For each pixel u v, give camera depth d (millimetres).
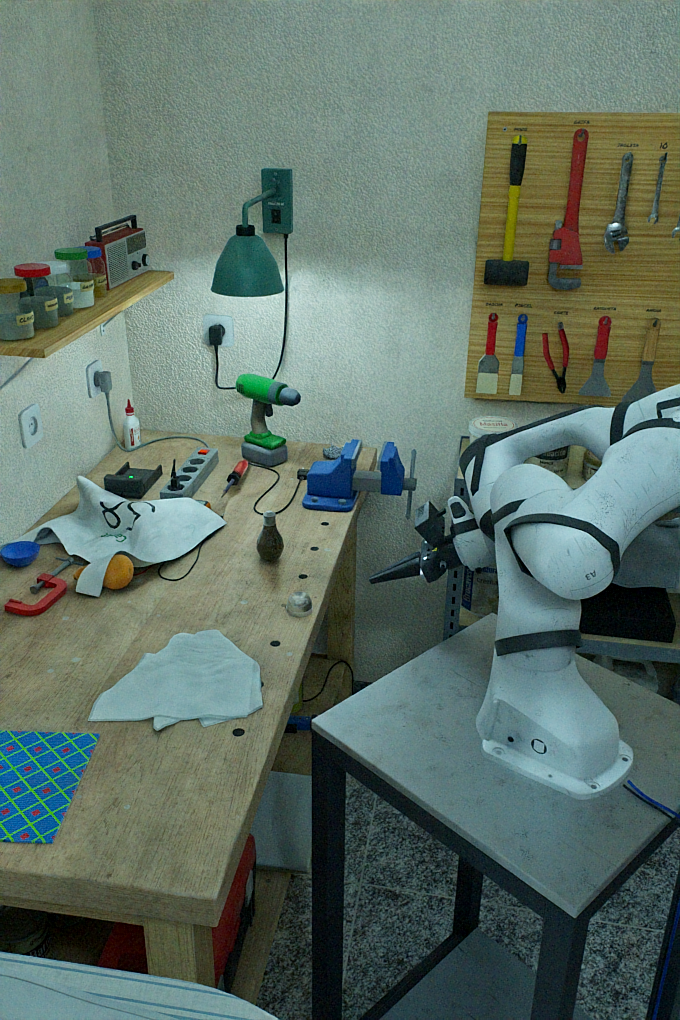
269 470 2292
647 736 1345
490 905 2192
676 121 2007
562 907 1087
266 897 1900
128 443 2391
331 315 2348
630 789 1233
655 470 1141
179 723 1408
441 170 2155
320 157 2188
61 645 1593
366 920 2148
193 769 1318
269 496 2153
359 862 2299
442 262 2244
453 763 1284
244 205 1955
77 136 2107
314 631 1674
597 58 2007
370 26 2053
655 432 1163
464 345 2324
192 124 2206
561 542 1094
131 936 1604
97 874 1150
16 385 1921
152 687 1477
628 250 2135
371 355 2376
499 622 1265
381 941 2098
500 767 1279
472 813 1201
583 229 2131
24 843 1194
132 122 2228
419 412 2422
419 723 1360
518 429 1507
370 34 2060
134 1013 1005
